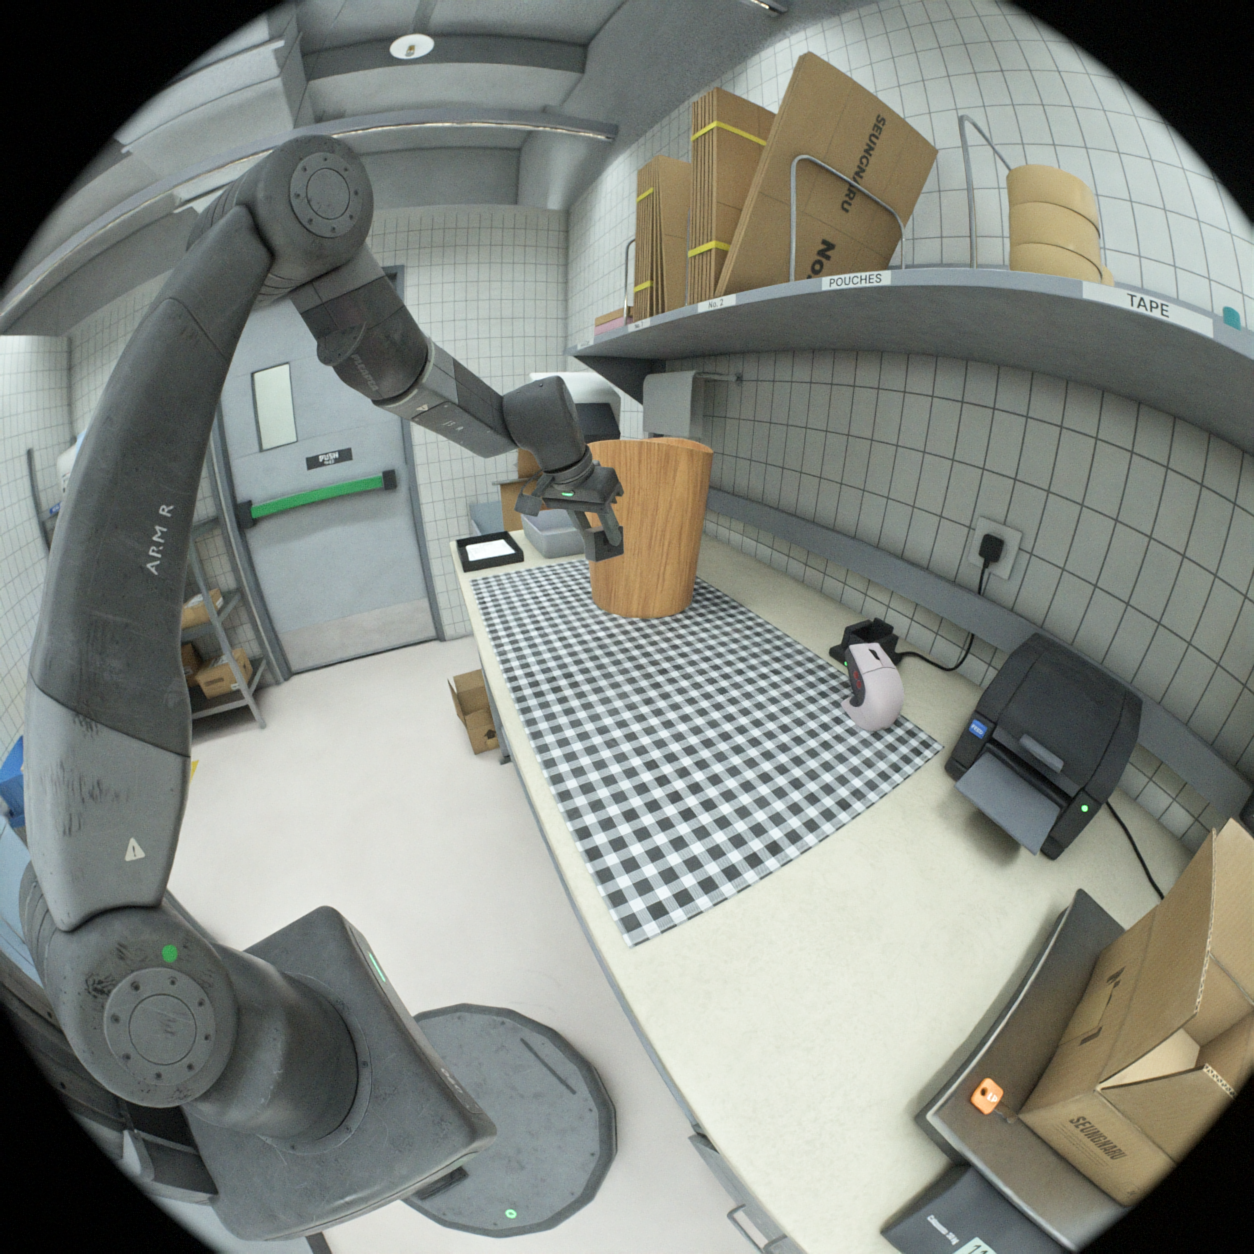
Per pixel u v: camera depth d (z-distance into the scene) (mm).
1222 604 219
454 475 2042
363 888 1105
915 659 711
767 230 429
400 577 2198
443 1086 190
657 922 330
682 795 457
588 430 1109
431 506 2060
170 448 99
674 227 600
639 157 954
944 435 586
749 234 430
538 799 446
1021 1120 97
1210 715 246
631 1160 536
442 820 1391
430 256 1391
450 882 1184
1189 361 103
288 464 1598
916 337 462
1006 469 505
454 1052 590
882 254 491
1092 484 381
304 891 1037
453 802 1466
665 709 584
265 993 142
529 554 1116
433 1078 191
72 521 59
